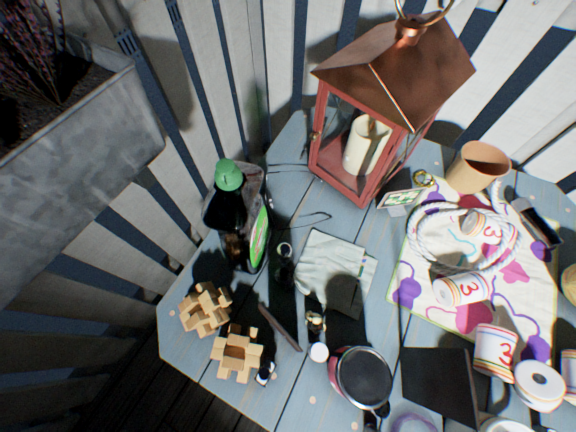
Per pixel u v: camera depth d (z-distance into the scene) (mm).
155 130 412
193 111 751
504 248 475
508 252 511
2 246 293
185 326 418
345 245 518
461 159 533
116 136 355
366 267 499
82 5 421
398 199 534
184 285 487
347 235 532
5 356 573
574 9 478
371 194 502
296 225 543
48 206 318
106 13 473
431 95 350
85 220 376
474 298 432
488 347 398
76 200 348
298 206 567
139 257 827
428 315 459
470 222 509
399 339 442
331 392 408
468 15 541
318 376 418
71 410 984
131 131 372
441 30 370
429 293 476
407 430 386
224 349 384
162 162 732
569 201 566
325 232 536
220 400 996
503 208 556
